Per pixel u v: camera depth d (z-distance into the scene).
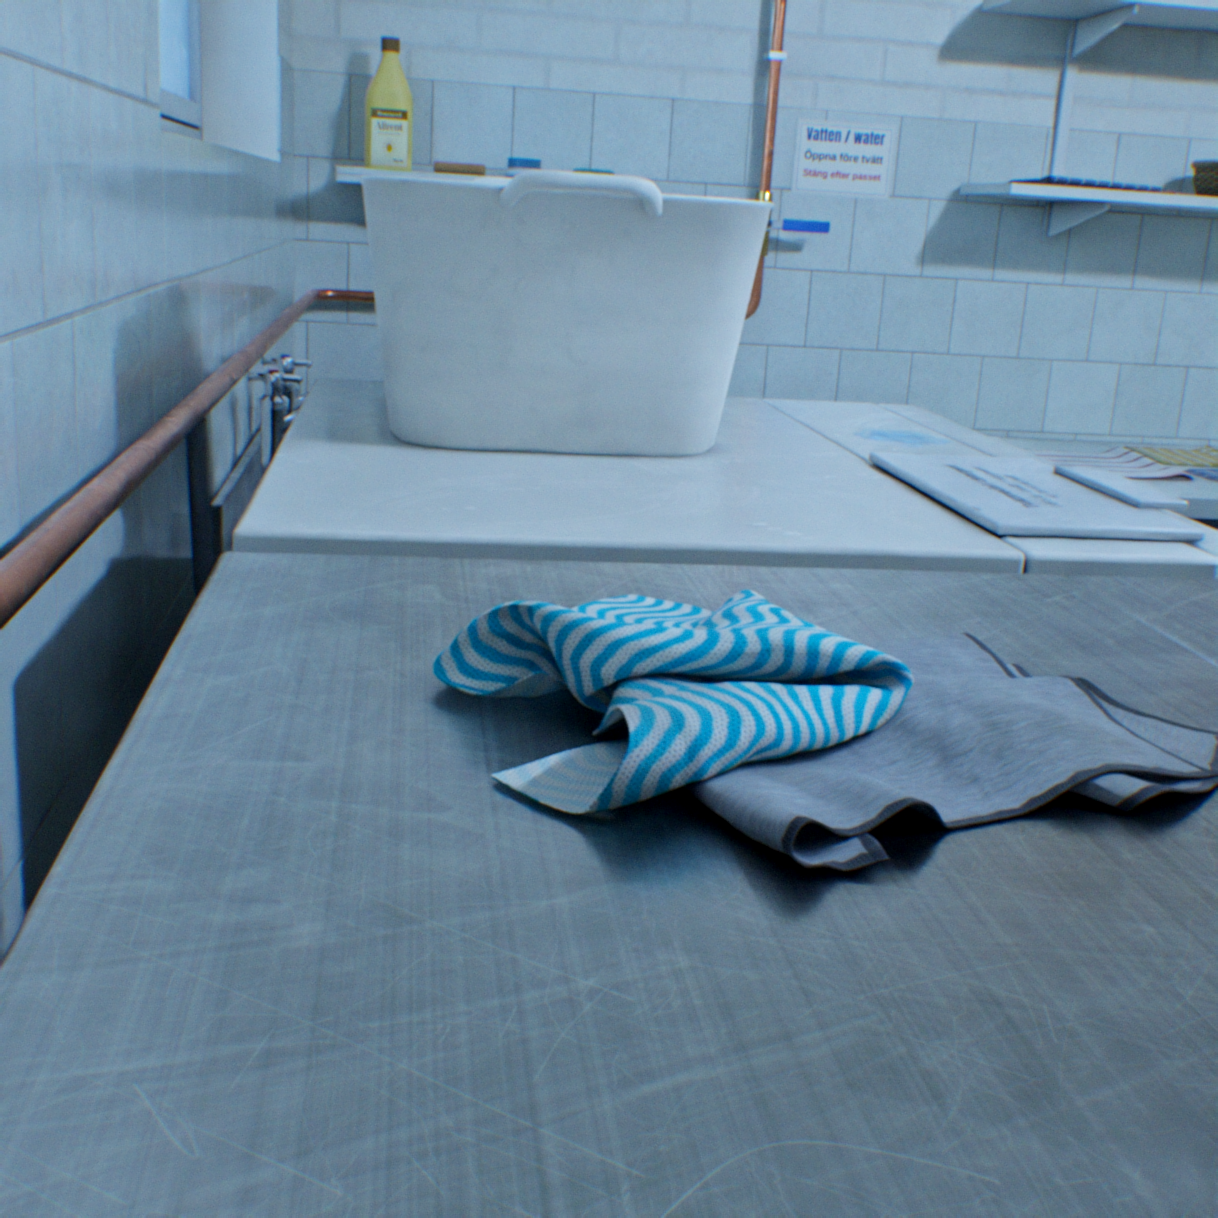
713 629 0.578
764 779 0.475
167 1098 0.304
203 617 0.644
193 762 0.482
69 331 0.953
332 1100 0.307
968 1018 0.355
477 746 0.512
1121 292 2.989
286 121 2.522
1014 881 0.432
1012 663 0.653
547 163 2.763
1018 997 0.367
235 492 1.751
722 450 1.199
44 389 0.891
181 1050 0.321
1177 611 0.766
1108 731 0.531
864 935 0.394
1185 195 2.673
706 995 0.358
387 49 2.583
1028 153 2.885
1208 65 2.891
